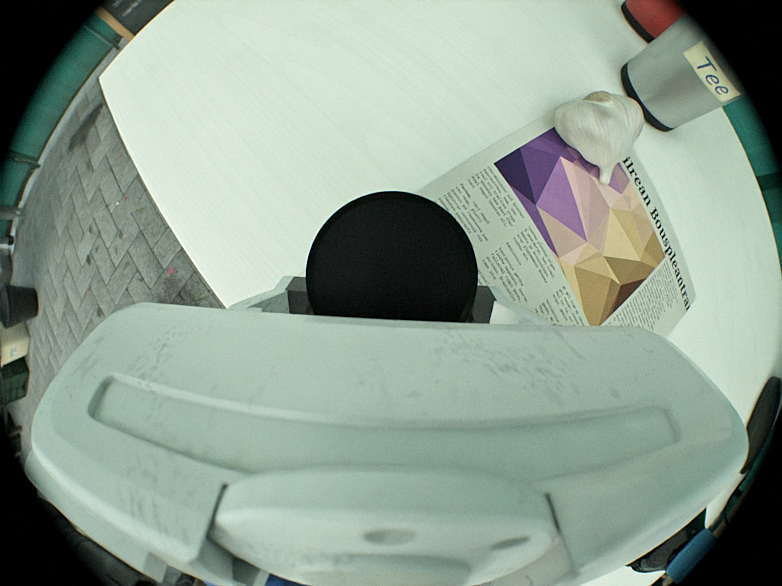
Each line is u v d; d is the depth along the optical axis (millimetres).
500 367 71
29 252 958
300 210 193
